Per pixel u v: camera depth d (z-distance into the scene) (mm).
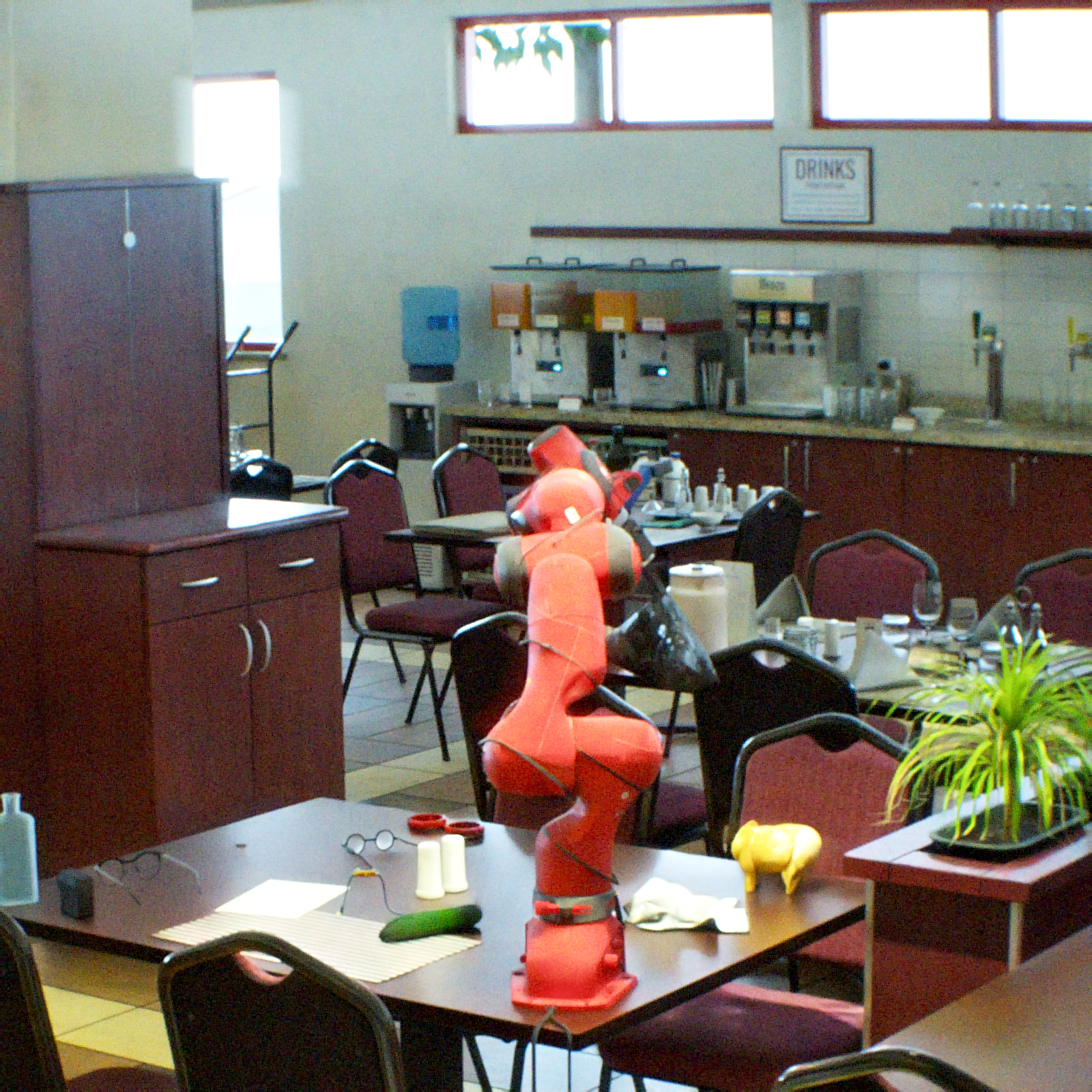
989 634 6763
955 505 10723
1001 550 10636
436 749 9403
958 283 11238
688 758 9179
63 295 7112
